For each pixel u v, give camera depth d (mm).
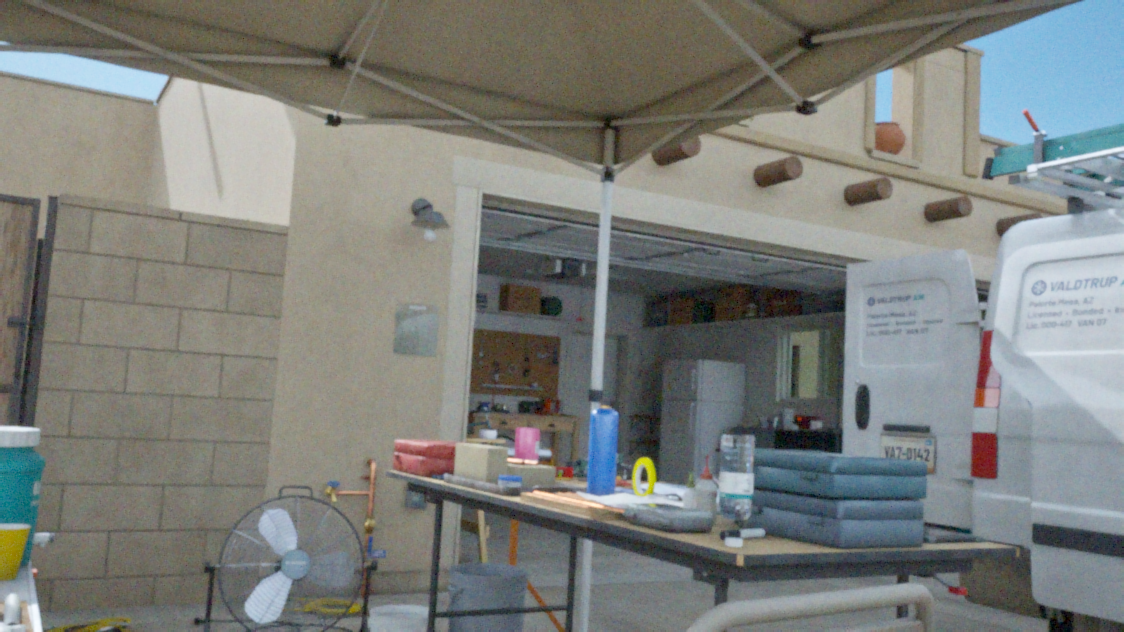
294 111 4942
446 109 3760
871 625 1045
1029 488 3740
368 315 4992
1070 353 3480
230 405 4631
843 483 1869
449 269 5229
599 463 2525
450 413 5178
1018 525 3760
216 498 4576
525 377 12360
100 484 4343
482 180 5350
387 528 4977
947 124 7297
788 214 6459
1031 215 7271
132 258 4460
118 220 4436
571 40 3692
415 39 3533
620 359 13251
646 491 2638
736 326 12015
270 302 4751
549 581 5582
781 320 11017
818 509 1906
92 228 4381
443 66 3698
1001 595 3780
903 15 2840
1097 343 3409
